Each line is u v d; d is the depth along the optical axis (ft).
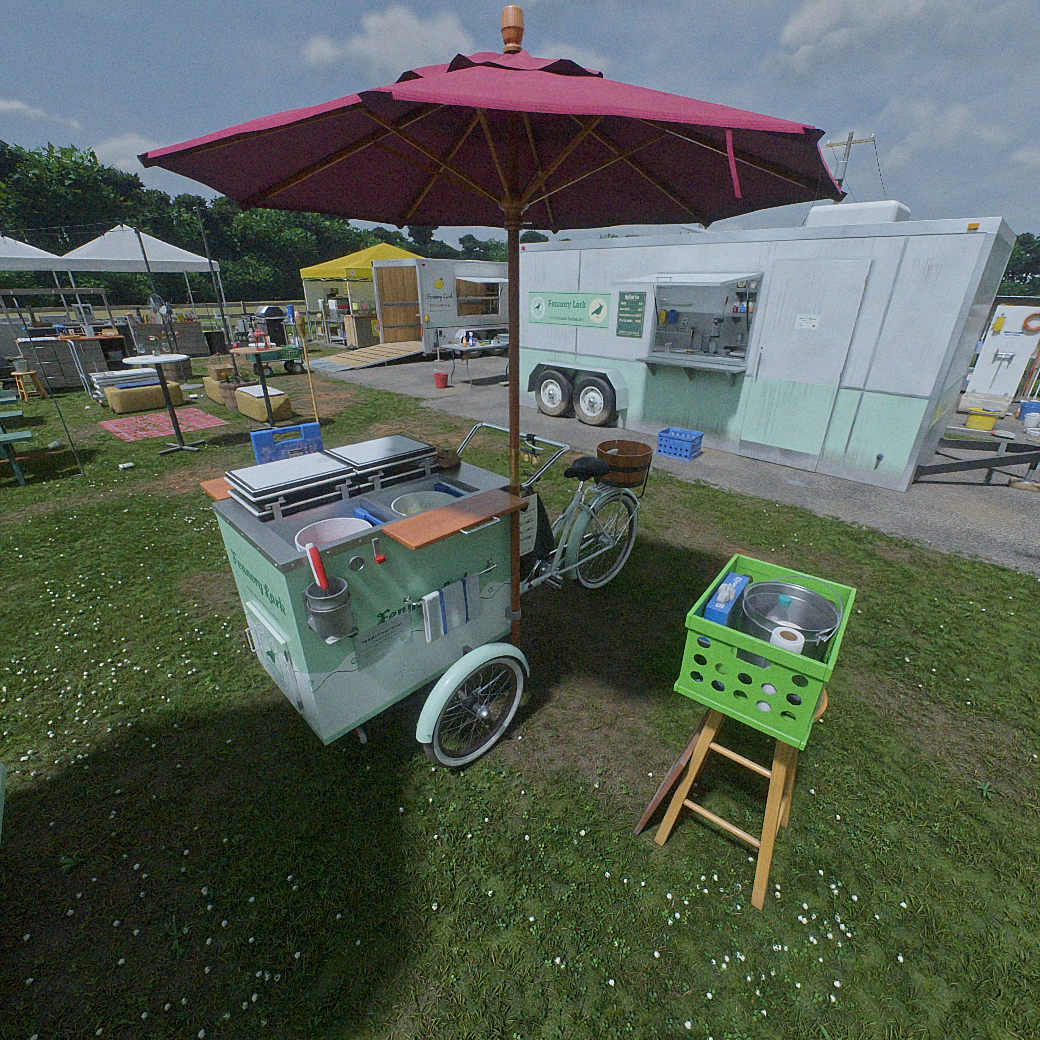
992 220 12.797
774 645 3.996
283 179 5.275
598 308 21.800
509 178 4.882
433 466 6.728
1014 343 25.458
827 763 6.783
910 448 15.557
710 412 19.744
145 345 40.623
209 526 13.114
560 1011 4.460
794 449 17.842
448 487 6.668
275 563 4.638
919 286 14.222
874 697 7.913
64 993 4.508
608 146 5.376
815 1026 4.370
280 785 6.465
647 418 21.818
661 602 10.306
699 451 19.254
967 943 4.934
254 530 5.157
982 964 4.775
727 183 5.299
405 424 23.154
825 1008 4.461
